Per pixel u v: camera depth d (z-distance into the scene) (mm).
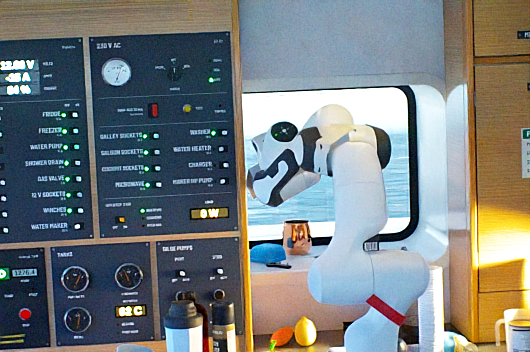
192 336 3070
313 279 2574
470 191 3348
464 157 3382
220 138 3267
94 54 3211
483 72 3317
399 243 3964
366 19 3522
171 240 3286
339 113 2832
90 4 3192
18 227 3243
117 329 3299
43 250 3256
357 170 2632
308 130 2747
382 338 2579
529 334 3132
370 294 2571
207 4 3227
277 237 4981
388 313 2572
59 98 3215
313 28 3511
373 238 3823
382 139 2761
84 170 3243
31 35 3193
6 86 3197
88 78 3219
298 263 3702
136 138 3246
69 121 3224
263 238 4971
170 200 3273
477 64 3316
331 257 2579
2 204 3232
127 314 3296
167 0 3210
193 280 3304
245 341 3340
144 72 3228
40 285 3266
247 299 3323
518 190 3364
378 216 2610
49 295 3275
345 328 3513
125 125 3239
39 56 3198
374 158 2661
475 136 3343
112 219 3264
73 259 3267
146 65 3227
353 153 2650
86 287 3271
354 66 3534
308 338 3420
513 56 3321
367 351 2580
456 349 3211
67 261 3266
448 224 3607
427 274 2594
